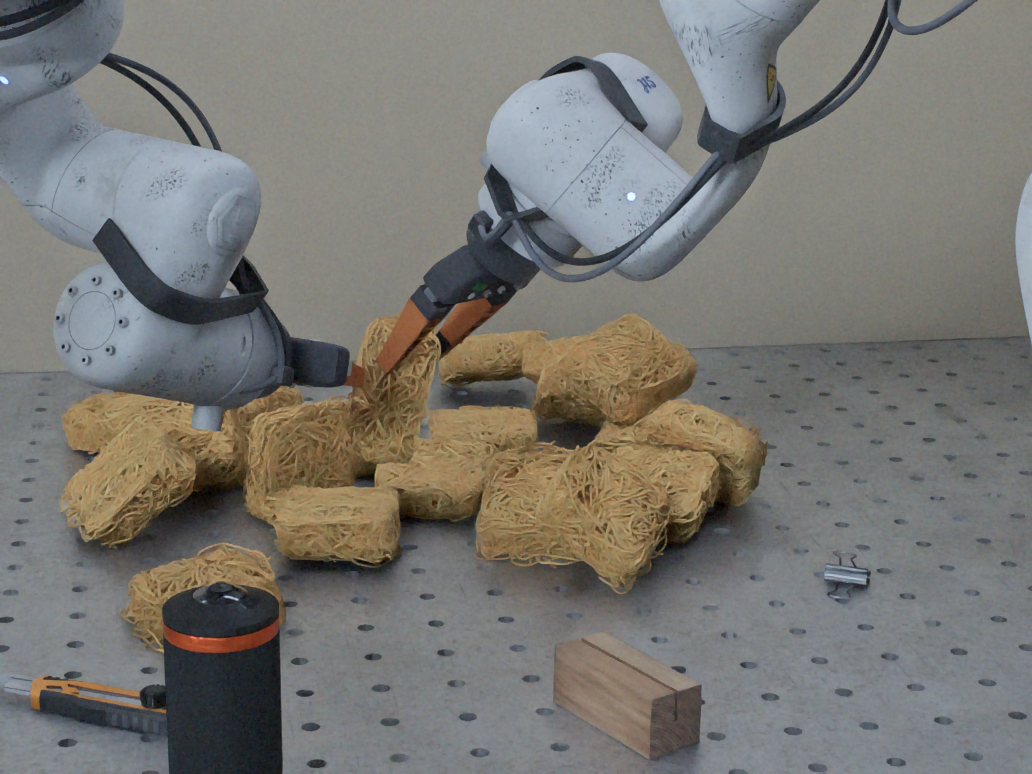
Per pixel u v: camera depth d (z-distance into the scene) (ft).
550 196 3.933
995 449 6.106
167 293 3.724
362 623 4.804
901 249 7.161
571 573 5.120
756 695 4.452
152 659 4.597
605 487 5.009
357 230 6.810
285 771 4.089
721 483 5.448
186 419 5.585
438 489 5.392
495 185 4.235
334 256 6.823
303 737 4.234
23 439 6.094
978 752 4.203
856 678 4.541
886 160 7.054
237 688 3.741
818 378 6.806
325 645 4.681
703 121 3.705
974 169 7.119
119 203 3.772
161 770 4.087
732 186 3.784
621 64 4.151
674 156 6.921
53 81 3.427
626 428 5.851
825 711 4.379
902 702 4.426
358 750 4.180
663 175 3.916
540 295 6.986
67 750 4.166
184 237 3.725
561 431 6.226
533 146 3.890
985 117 7.069
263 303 4.060
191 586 4.687
